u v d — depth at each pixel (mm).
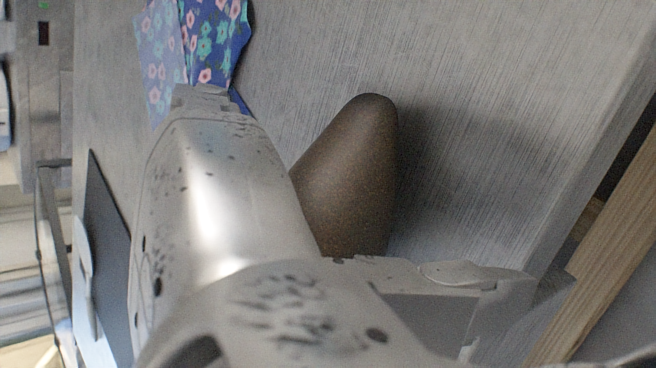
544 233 186
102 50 573
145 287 117
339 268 98
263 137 141
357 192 205
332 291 85
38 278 2587
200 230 103
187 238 103
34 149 1639
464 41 199
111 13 532
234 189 113
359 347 71
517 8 180
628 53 154
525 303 170
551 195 179
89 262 723
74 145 738
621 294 998
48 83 1555
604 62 160
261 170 122
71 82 1604
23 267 2587
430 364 75
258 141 136
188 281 97
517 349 316
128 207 567
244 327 75
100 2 558
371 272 136
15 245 3174
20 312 2545
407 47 223
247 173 119
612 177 985
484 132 198
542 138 179
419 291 131
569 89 170
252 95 329
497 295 153
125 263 592
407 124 228
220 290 85
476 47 196
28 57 1477
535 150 182
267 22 305
